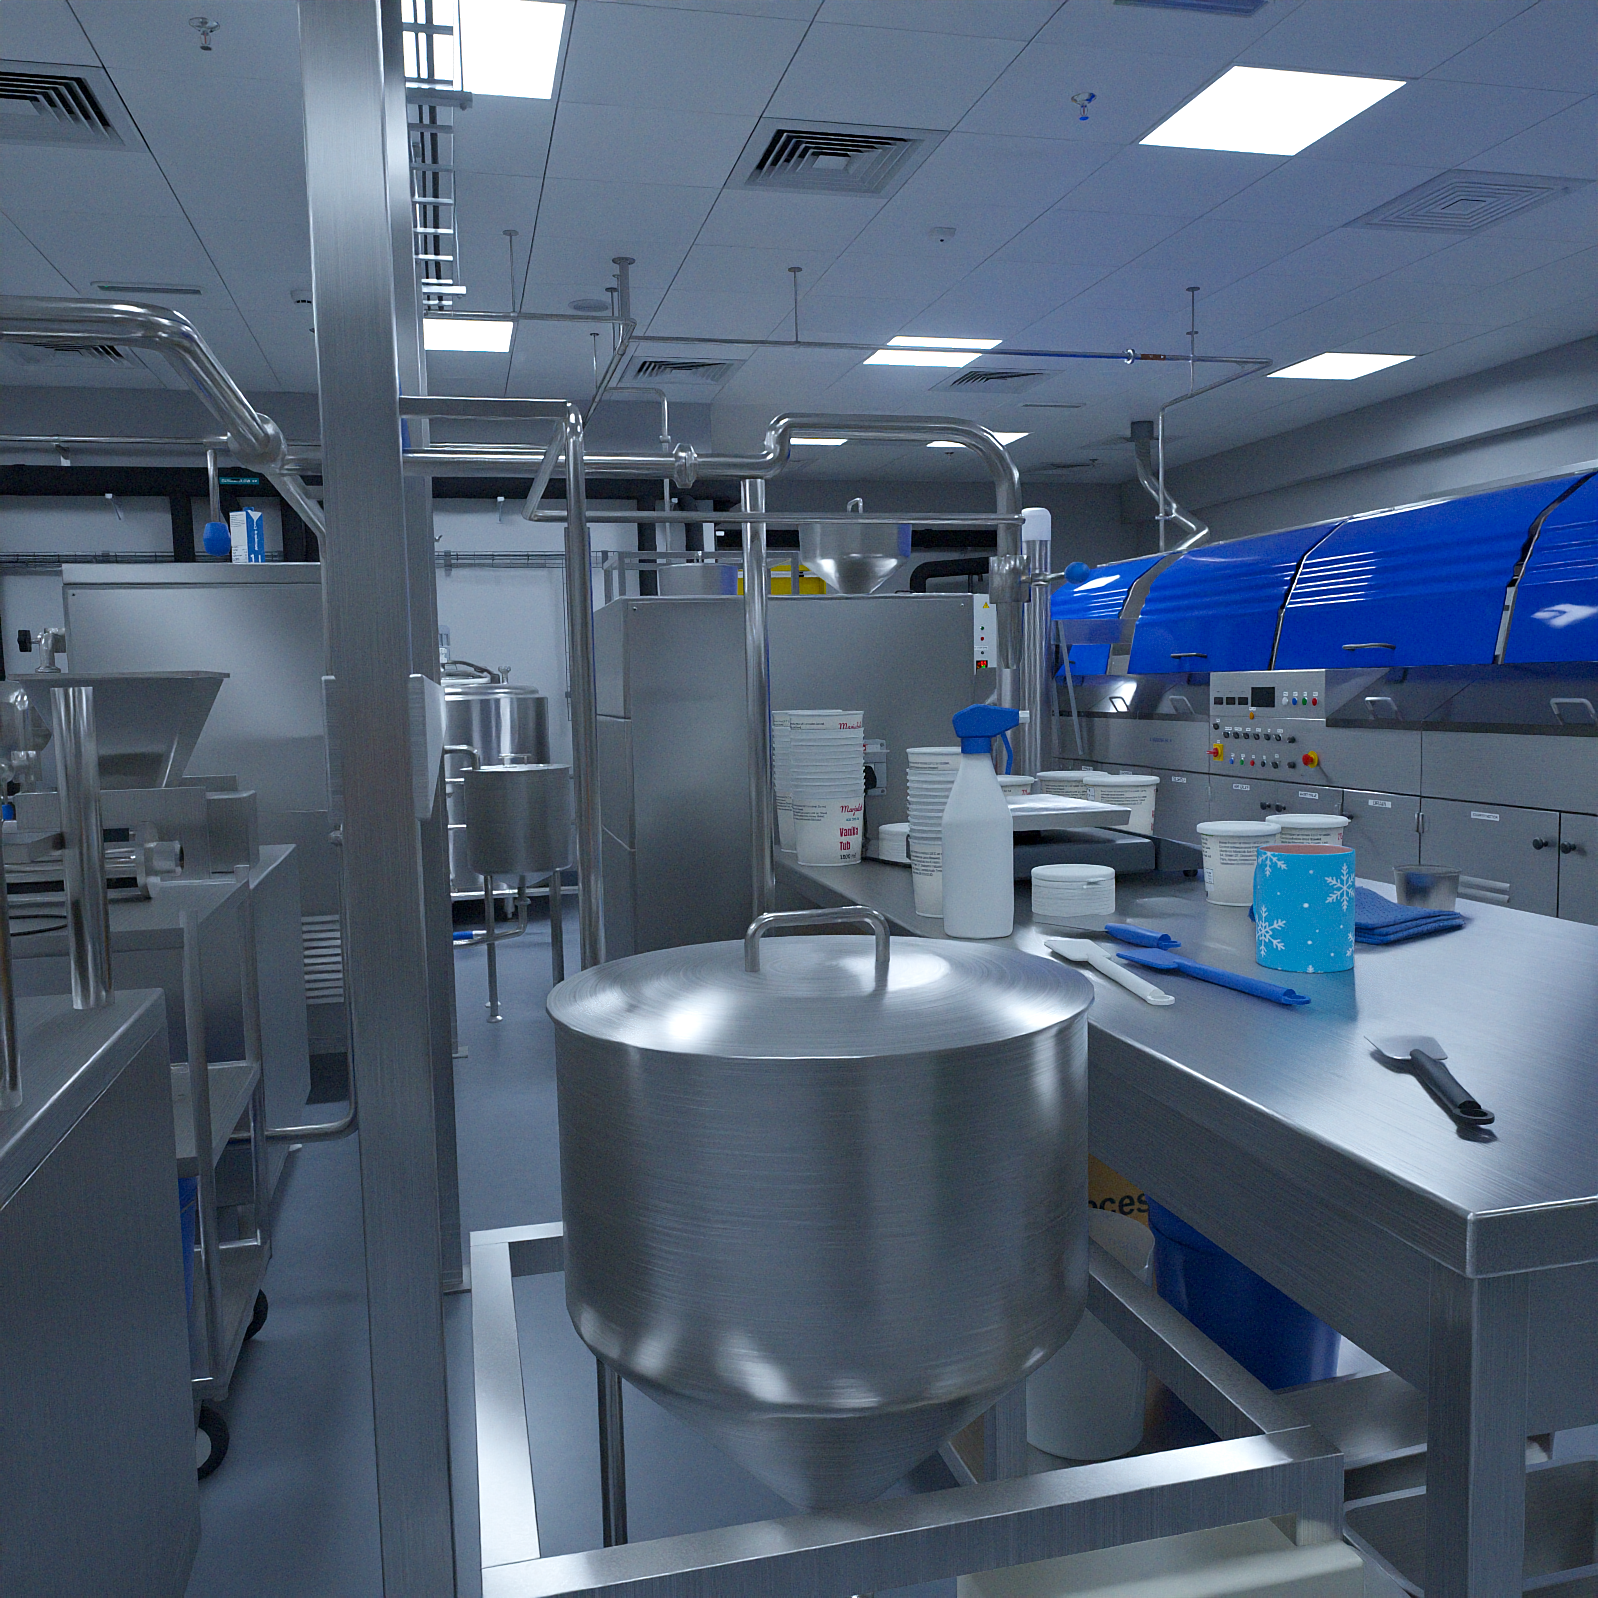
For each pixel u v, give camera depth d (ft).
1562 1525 4.767
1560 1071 3.379
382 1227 3.723
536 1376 7.794
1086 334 22.221
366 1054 3.676
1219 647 19.120
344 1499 6.648
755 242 17.201
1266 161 14.900
